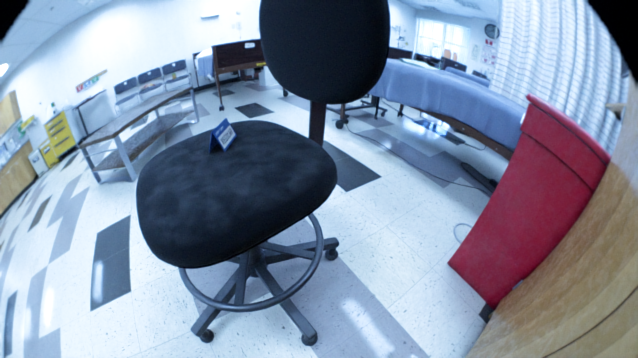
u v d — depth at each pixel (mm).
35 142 1700
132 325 650
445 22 4026
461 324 668
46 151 1875
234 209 334
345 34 301
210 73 2189
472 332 636
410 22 4861
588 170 219
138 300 732
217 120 2139
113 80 2425
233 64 2068
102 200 1232
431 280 818
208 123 2096
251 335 683
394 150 1592
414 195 1204
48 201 1319
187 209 335
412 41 5487
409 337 662
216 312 639
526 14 507
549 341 169
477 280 736
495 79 1189
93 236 974
